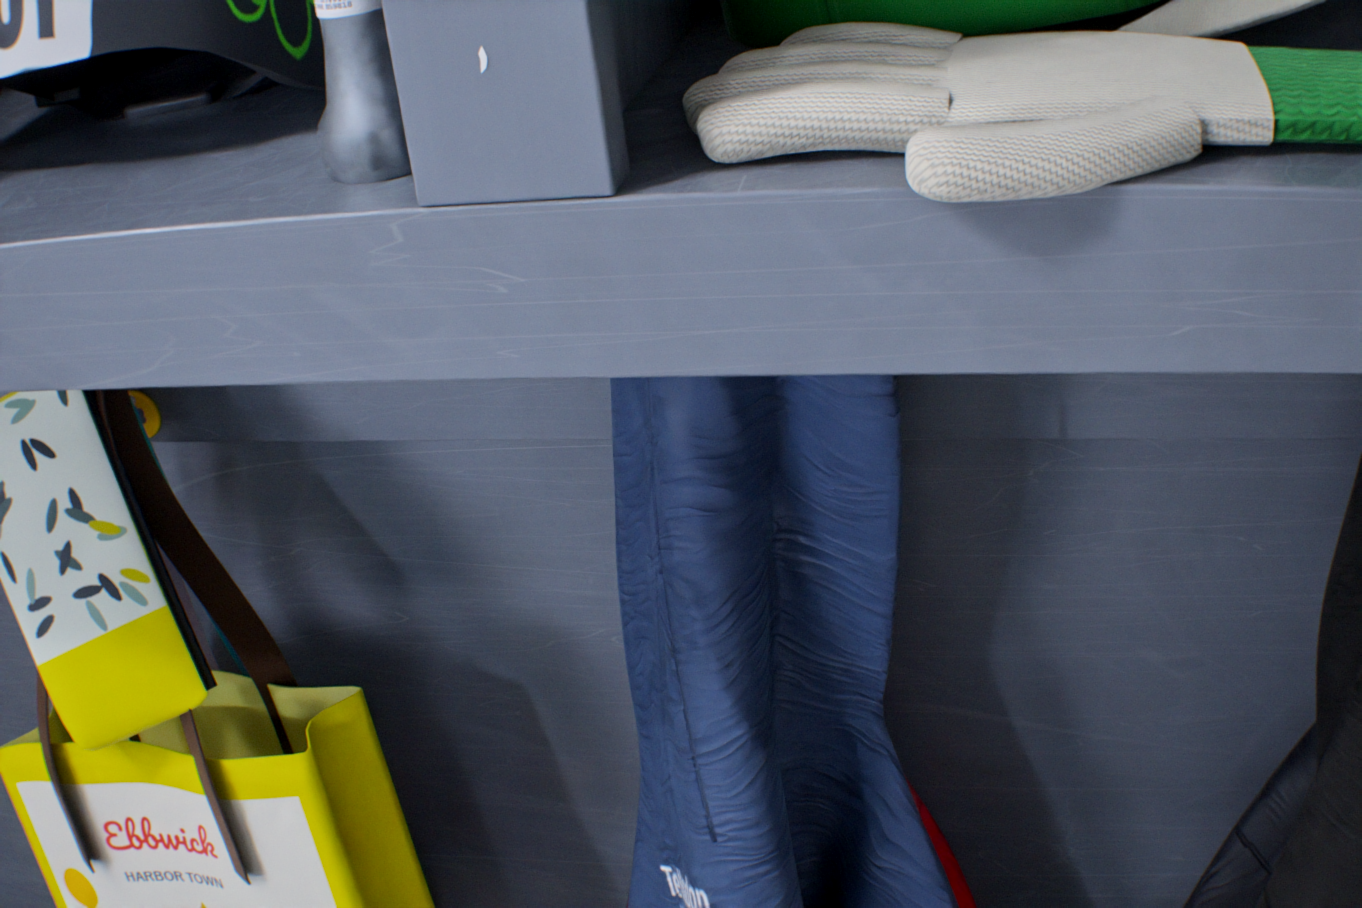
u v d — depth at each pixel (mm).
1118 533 746
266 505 849
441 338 419
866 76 404
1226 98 369
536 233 397
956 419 712
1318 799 660
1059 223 366
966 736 830
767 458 649
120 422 741
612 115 384
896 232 377
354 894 760
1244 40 477
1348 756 639
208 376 442
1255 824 745
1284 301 363
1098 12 452
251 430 801
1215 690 782
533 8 365
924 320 387
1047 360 385
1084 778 829
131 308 436
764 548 662
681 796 692
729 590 640
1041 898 882
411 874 827
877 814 734
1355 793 638
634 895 805
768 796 670
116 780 767
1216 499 725
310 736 762
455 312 414
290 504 845
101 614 716
